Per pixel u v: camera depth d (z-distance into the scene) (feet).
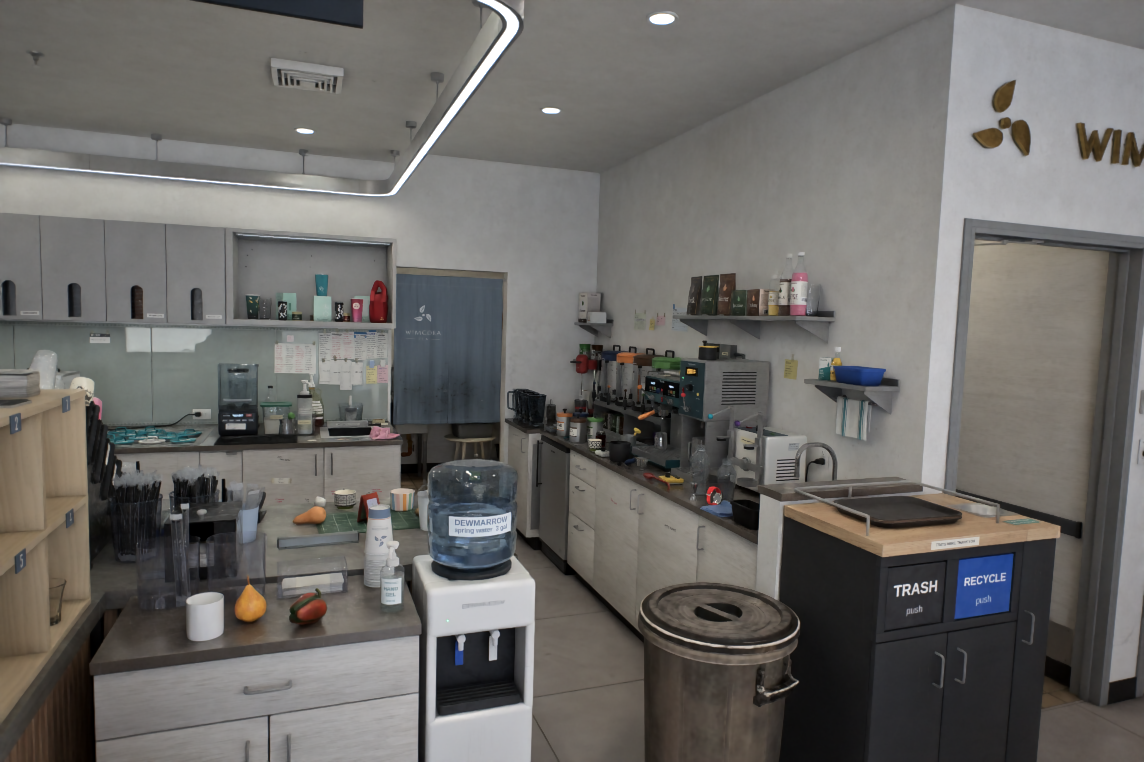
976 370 13.127
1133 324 10.479
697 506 10.402
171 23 9.397
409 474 25.615
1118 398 10.675
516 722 6.787
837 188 10.765
